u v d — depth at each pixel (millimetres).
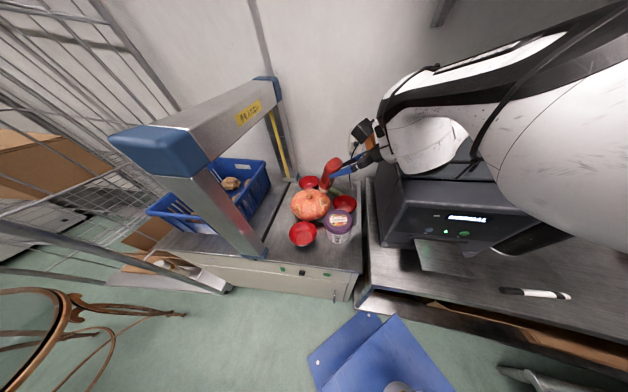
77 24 647
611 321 470
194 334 1078
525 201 137
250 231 499
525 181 129
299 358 973
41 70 744
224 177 909
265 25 538
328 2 488
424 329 1047
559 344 906
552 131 114
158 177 311
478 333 949
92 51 657
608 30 108
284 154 778
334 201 737
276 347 1008
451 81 170
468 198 397
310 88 635
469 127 157
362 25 506
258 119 493
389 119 272
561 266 553
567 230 127
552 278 529
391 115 264
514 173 134
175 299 1219
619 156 98
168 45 625
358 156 551
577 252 584
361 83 601
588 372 978
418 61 544
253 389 913
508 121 129
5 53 772
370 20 498
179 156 276
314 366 942
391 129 284
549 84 115
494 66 146
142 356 1039
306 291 972
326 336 1030
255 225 715
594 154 103
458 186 427
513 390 916
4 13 679
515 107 126
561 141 111
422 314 999
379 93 615
